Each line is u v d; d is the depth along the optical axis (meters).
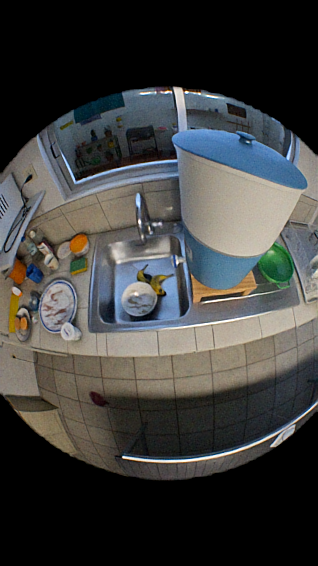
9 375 0.813
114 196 0.648
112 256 0.878
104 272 0.794
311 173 0.391
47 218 0.658
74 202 0.624
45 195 0.532
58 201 0.596
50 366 1.399
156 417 1.177
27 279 0.792
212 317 0.634
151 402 1.249
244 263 0.386
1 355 0.822
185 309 0.769
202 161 0.186
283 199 0.184
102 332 0.640
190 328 0.628
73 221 0.733
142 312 0.798
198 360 1.383
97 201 0.654
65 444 0.697
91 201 0.646
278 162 0.162
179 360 1.398
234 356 1.360
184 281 0.740
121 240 0.808
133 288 0.822
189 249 0.468
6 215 0.352
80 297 0.712
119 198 0.664
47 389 1.269
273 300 0.634
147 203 0.714
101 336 0.638
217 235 0.314
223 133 0.212
